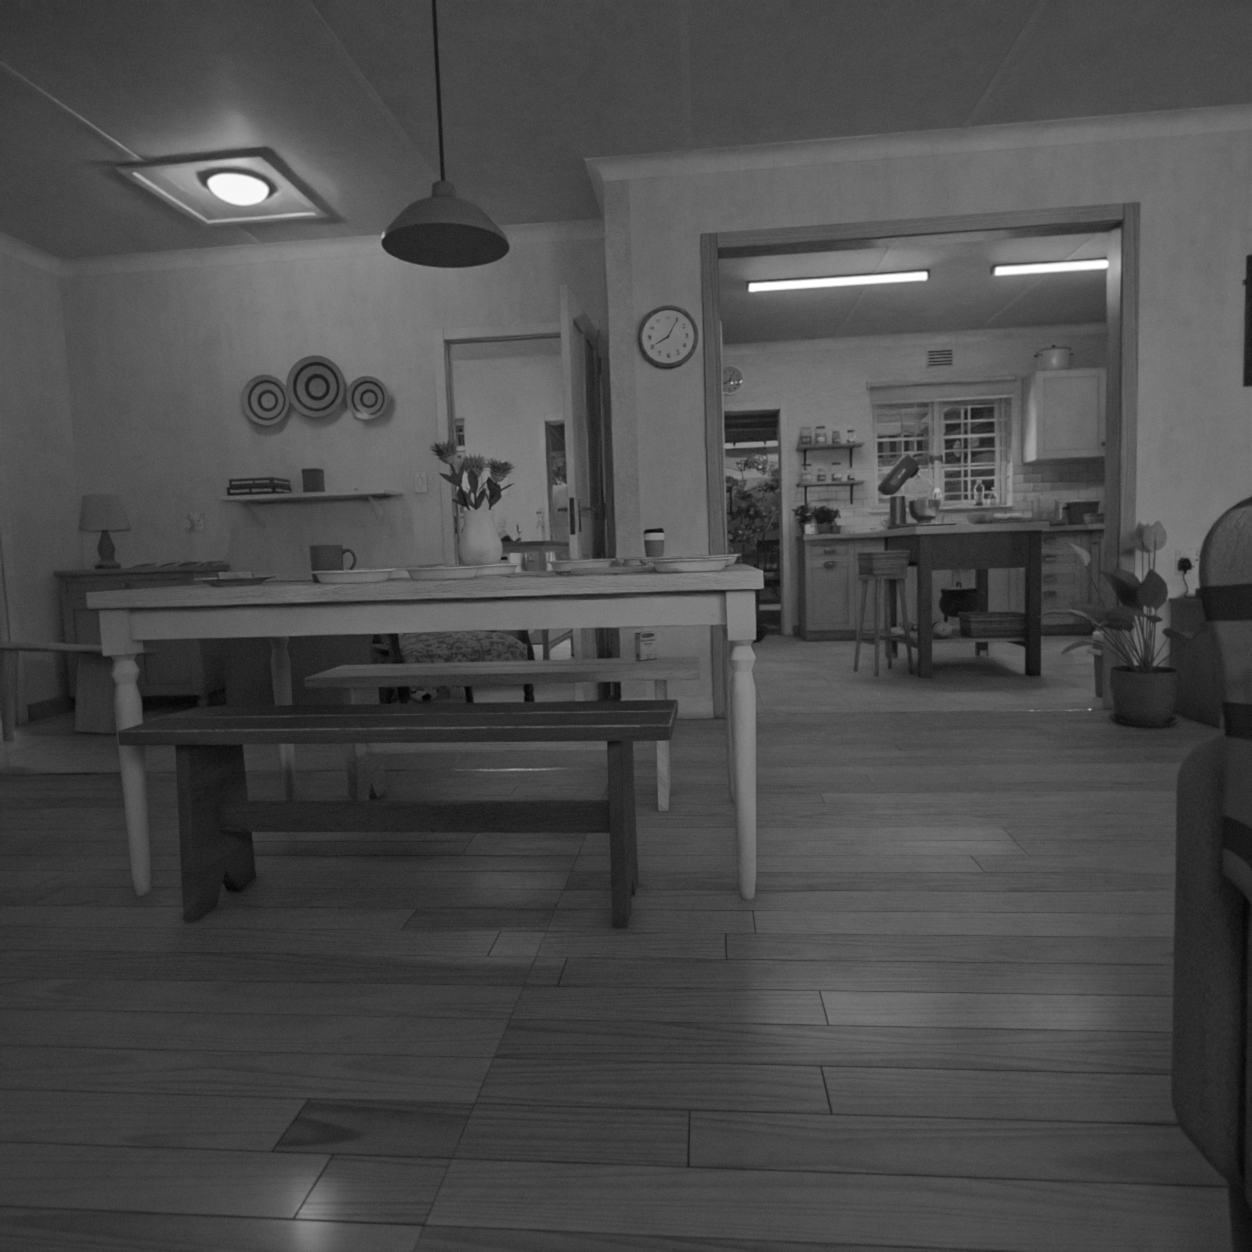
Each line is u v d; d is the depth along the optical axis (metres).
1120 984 1.538
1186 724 3.601
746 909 1.913
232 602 1.991
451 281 4.740
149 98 3.244
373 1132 1.211
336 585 1.963
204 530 4.998
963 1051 1.353
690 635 4.076
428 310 4.766
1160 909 1.839
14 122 3.382
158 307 4.917
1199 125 3.663
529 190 4.180
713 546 4.014
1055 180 3.748
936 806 2.608
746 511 12.398
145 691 4.771
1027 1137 1.154
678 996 1.551
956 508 7.450
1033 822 2.430
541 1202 1.069
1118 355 3.788
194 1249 1.014
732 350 7.538
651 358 3.946
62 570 4.920
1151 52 3.173
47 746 3.983
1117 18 2.957
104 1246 1.024
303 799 2.934
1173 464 3.800
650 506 4.043
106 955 1.798
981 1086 1.265
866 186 3.827
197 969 1.721
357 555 4.927
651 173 3.907
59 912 2.034
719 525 4.003
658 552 2.558
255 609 2.029
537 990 1.590
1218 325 3.734
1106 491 3.936
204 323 4.898
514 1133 1.198
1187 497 3.806
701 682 4.090
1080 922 1.790
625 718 1.851
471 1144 1.179
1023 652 6.051
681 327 3.933
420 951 1.765
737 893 2.004
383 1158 1.158
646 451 4.023
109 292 4.938
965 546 4.977
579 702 2.071
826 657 6.159
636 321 3.976
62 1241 1.034
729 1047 1.387
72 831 2.665
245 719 2.001
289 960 1.746
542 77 3.196
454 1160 1.149
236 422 4.930
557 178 4.058
